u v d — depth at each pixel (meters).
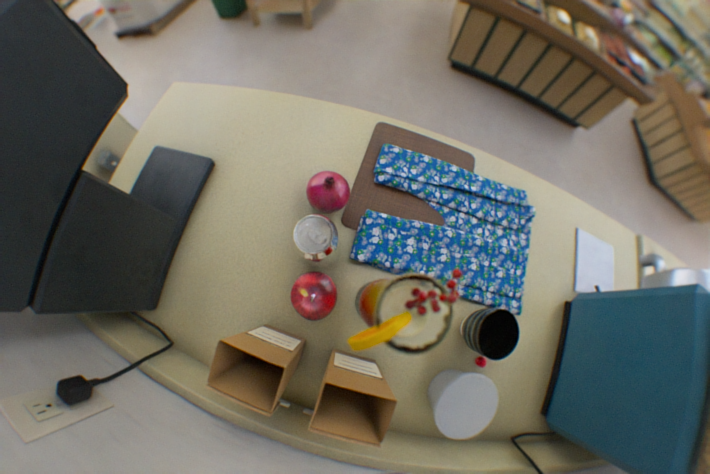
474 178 0.467
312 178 0.399
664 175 1.423
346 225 0.441
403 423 0.357
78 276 0.205
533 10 0.988
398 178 0.456
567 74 1.262
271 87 1.633
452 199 0.450
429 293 0.193
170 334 0.376
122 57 1.823
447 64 1.792
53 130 0.134
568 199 0.484
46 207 0.149
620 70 0.913
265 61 1.718
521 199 0.459
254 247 0.426
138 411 0.194
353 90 1.642
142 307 0.340
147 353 0.298
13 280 0.118
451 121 1.609
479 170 0.486
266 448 0.242
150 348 0.318
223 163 0.467
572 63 1.163
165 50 1.809
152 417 0.199
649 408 0.155
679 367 0.139
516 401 0.366
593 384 0.265
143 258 0.326
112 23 2.124
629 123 1.905
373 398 0.306
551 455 0.279
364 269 0.424
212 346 0.377
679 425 0.106
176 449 0.173
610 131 1.797
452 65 1.749
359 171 0.469
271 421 0.282
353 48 1.786
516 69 1.462
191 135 0.485
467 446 0.320
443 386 0.376
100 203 0.222
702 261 1.469
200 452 0.186
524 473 0.244
